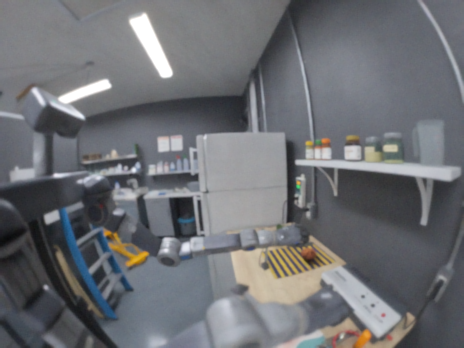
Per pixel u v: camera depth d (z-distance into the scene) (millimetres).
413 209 349
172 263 534
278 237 576
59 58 830
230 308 160
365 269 555
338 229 799
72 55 916
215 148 1251
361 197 632
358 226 644
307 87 953
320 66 778
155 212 2858
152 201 2831
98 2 476
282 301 535
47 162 226
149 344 824
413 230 338
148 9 781
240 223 1339
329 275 543
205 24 1133
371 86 475
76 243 932
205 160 1264
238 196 1312
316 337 328
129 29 951
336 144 792
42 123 169
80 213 1245
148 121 3096
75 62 1052
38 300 78
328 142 685
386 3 189
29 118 145
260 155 1296
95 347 113
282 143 1306
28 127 573
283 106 1406
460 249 124
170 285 1699
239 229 1344
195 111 3192
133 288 1540
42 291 96
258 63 1908
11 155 432
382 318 245
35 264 104
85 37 782
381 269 459
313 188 1034
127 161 3131
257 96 2166
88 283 945
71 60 981
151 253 520
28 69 609
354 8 353
